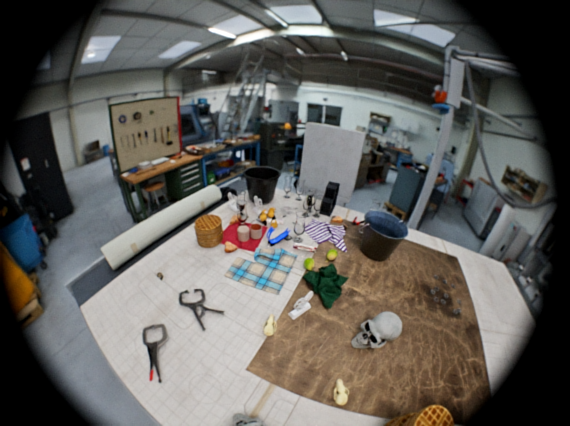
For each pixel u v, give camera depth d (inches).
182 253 42.09
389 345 24.64
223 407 16.22
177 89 378.73
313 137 71.77
